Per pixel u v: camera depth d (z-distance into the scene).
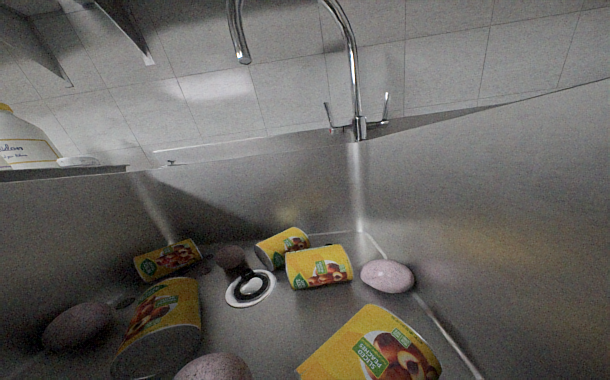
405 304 0.227
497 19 0.384
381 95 0.445
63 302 0.251
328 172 0.400
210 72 0.430
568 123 0.080
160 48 0.412
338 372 0.122
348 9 0.380
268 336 0.208
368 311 0.170
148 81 0.439
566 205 0.085
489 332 0.137
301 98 0.450
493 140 0.113
